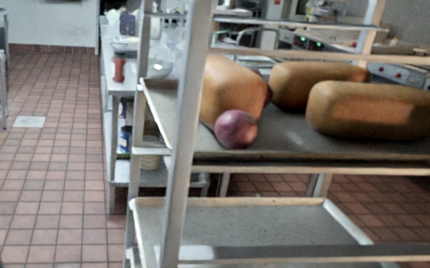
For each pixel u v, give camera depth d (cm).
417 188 324.7
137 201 117.1
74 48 748.1
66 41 741.8
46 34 733.0
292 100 88.7
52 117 422.6
